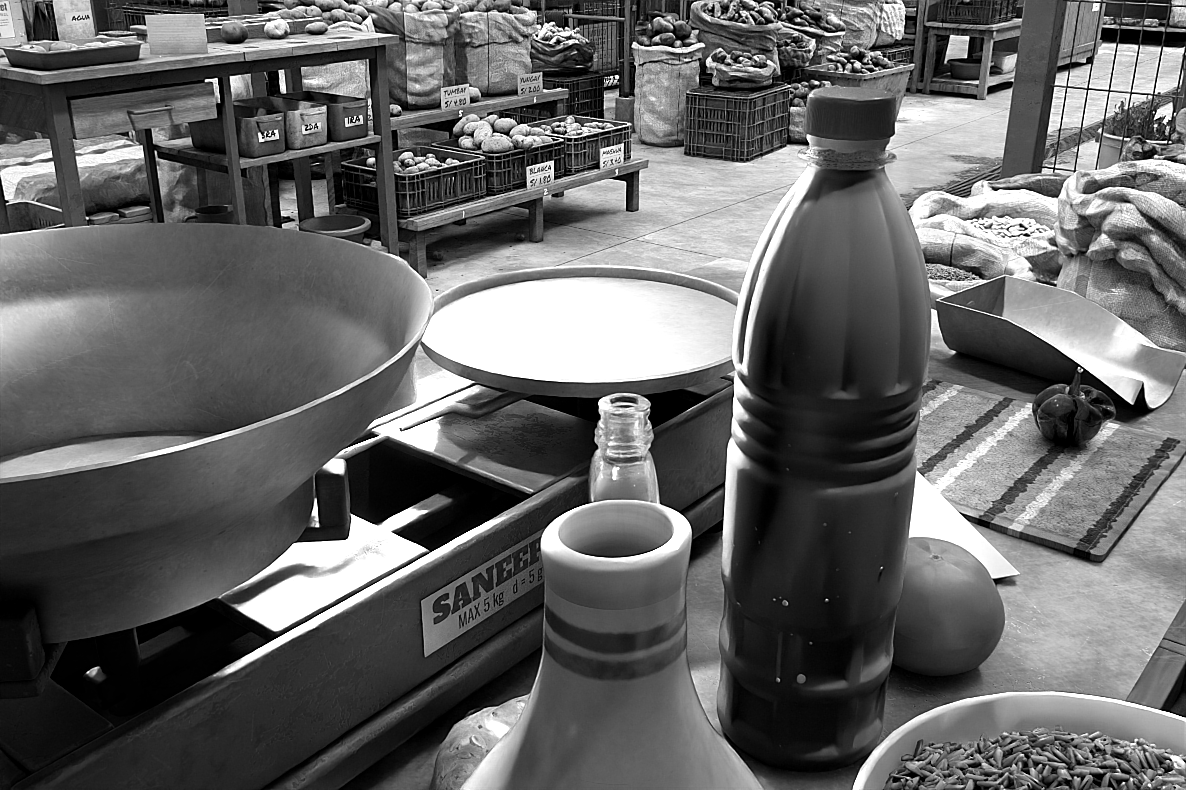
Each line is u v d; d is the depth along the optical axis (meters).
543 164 4.281
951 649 0.492
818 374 0.390
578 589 0.251
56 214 3.639
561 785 0.264
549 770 0.266
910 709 0.495
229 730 0.386
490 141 4.153
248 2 4.313
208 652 0.441
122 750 0.354
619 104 6.393
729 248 4.304
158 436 0.456
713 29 6.138
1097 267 1.848
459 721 0.458
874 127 0.378
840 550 0.414
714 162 5.727
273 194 4.316
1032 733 0.385
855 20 6.969
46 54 2.783
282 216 4.699
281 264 0.465
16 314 0.455
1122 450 0.719
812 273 0.384
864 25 6.990
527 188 4.243
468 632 0.476
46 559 0.296
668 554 0.250
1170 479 0.693
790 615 0.427
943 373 0.849
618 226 4.593
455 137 4.468
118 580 0.329
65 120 2.852
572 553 0.252
